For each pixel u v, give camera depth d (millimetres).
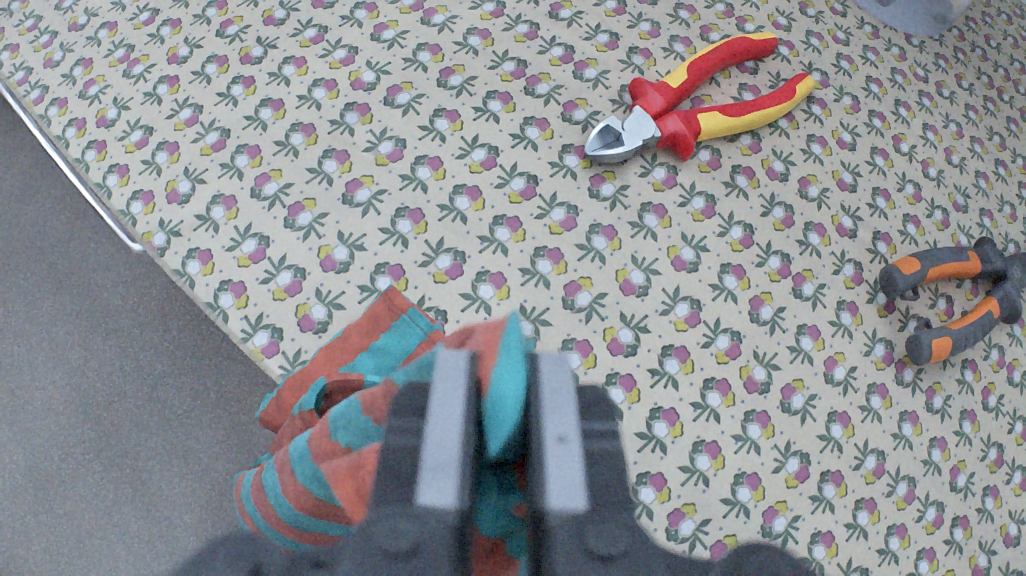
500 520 131
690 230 381
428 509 82
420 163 376
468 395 102
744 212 390
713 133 393
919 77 461
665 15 443
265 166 365
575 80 411
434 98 394
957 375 368
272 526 253
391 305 335
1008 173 440
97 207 422
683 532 318
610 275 364
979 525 332
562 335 349
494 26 420
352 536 76
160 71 382
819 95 435
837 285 380
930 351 339
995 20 516
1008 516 336
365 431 169
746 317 365
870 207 405
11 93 450
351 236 356
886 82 452
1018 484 345
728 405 345
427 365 136
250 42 397
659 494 324
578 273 363
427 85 397
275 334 331
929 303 384
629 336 353
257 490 262
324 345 327
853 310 375
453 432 94
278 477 233
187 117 372
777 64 440
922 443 348
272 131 374
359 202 363
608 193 383
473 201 371
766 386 351
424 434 99
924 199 415
